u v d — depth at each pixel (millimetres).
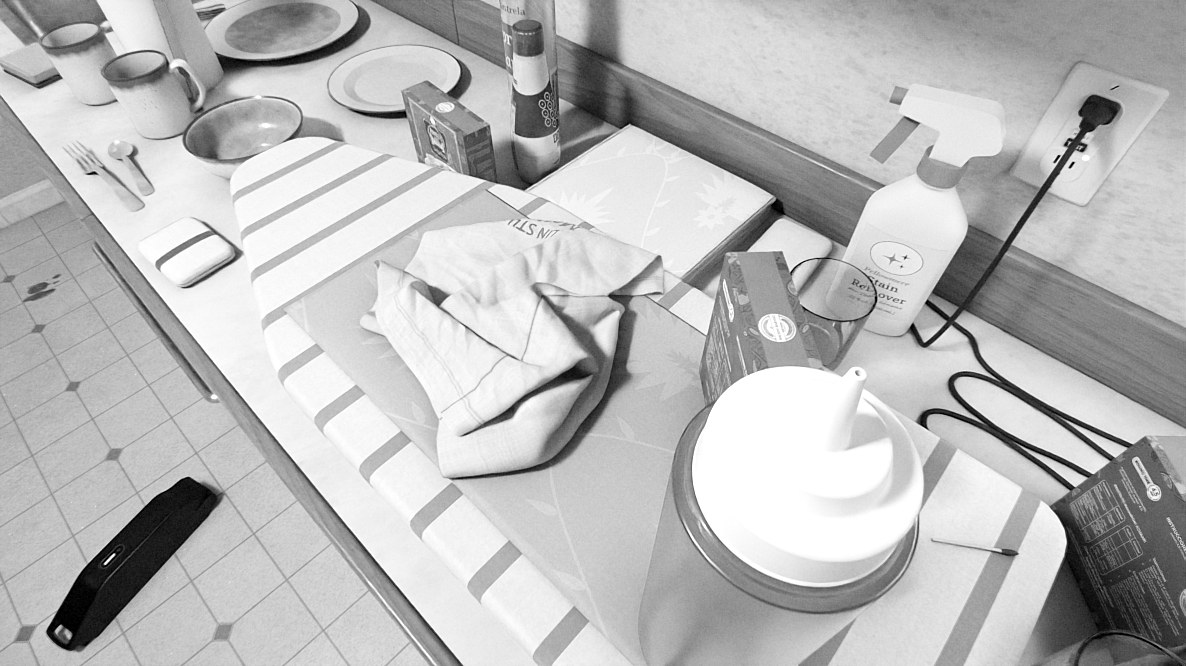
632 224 718
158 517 1371
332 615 1332
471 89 977
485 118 924
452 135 688
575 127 909
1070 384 618
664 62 803
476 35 1014
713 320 437
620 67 842
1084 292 580
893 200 555
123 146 877
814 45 651
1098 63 493
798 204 756
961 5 537
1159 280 548
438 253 570
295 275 565
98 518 1468
